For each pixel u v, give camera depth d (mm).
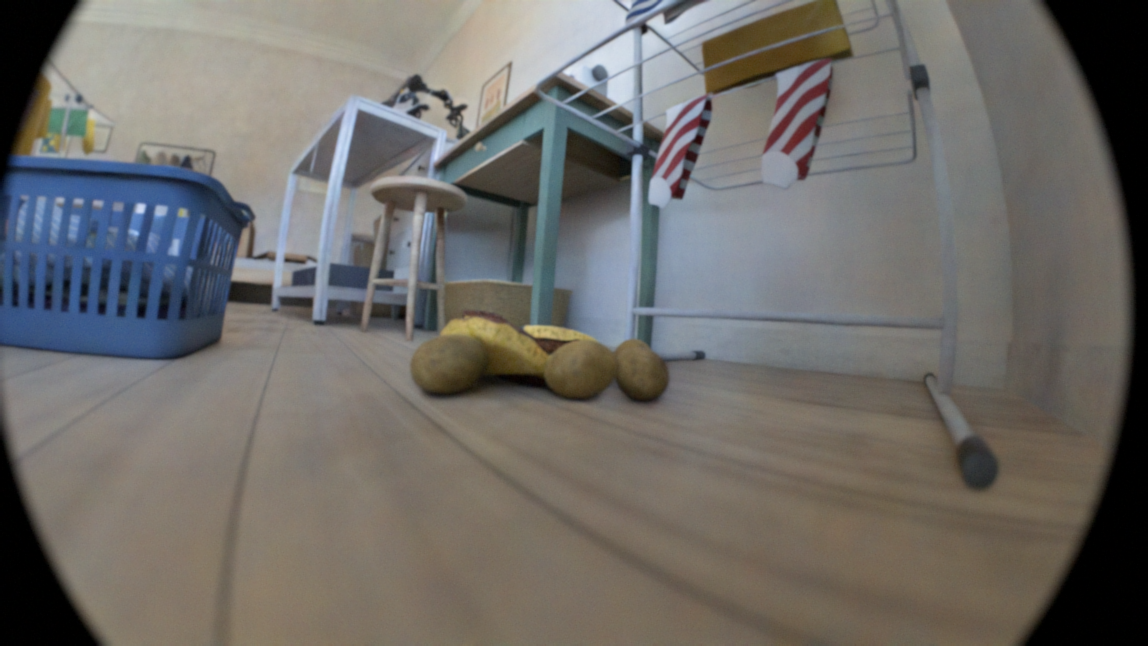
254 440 189
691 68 1143
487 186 1438
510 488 192
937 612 64
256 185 3177
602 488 199
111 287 265
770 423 342
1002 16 232
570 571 122
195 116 2597
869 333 720
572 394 421
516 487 194
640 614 97
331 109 3626
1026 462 145
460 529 145
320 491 152
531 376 490
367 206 4038
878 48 650
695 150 601
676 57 1192
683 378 646
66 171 197
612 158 1277
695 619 93
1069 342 216
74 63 1395
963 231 541
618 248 1386
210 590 67
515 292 1252
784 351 881
